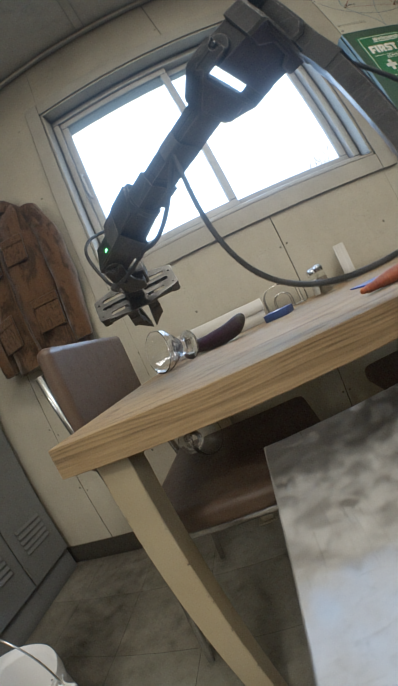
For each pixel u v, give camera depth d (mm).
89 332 1176
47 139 1211
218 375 346
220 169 1237
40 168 1239
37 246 1168
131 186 395
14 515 1178
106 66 1146
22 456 1384
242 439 837
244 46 214
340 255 965
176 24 1100
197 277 1208
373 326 299
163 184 354
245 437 841
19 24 932
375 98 189
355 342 302
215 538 1049
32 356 1194
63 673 475
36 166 1240
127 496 391
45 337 1188
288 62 249
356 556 193
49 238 1152
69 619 973
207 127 305
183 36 1100
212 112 279
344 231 1126
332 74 199
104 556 1385
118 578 1171
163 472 1301
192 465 813
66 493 1373
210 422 327
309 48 199
